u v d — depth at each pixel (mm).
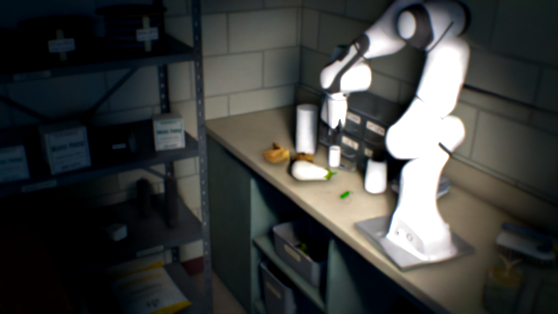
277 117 2740
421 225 1576
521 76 1739
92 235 2326
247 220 2478
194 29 2002
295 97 2940
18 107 2215
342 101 1891
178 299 2507
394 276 1555
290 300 2343
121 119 2472
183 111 2620
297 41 2817
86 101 2360
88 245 2254
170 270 2815
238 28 2613
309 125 2252
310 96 2809
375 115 2083
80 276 2651
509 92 1789
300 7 2753
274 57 2778
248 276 2598
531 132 1745
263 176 2176
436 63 1397
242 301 2732
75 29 1858
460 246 1631
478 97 1902
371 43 1579
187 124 2656
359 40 1598
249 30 2647
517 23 1715
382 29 1548
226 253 2799
